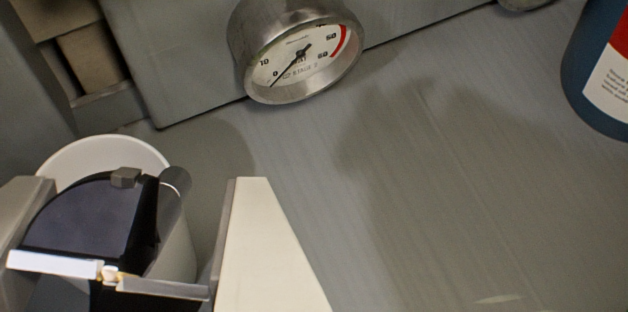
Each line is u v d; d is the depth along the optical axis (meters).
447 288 0.433
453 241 0.446
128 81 0.457
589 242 0.442
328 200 0.460
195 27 0.366
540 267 0.436
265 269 0.127
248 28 0.353
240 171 0.471
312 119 0.487
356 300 0.431
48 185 0.152
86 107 0.456
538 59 0.502
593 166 0.465
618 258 0.437
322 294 0.121
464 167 0.468
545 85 0.493
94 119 0.469
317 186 0.465
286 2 0.349
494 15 0.520
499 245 0.444
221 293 0.121
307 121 0.486
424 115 0.485
